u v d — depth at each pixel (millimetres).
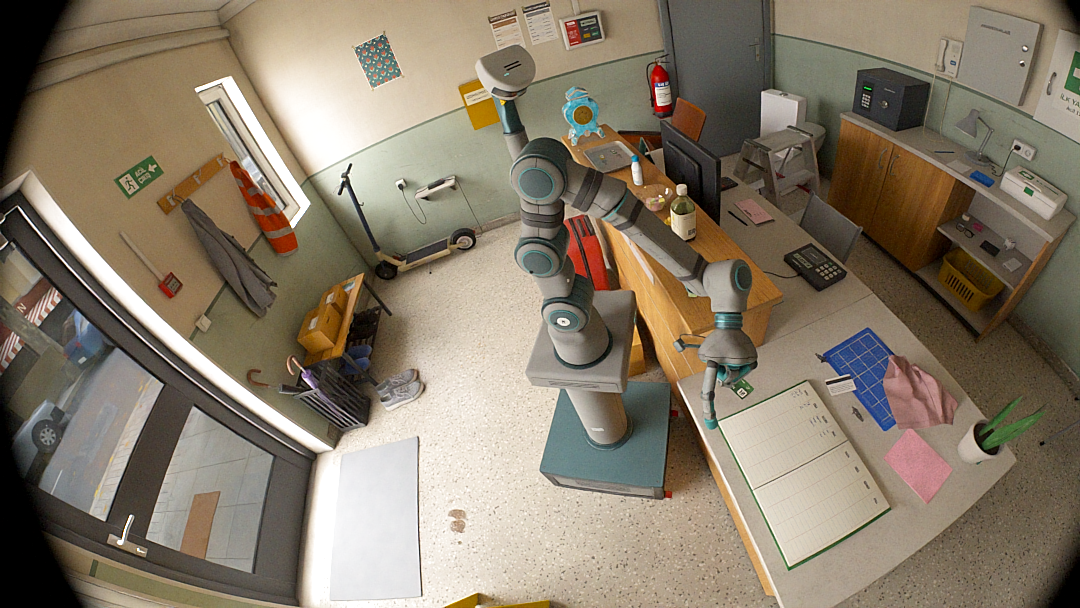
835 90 2236
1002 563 672
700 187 1305
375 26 2008
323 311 2038
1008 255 1192
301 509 1668
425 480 1734
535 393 1989
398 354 2474
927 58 1366
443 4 2037
